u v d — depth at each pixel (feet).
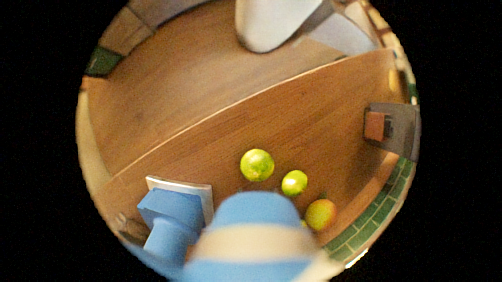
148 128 3.340
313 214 0.742
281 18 1.599
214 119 0.764
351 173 1.051
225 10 3.095
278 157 0.861
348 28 1.622
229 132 0.788
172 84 3.289
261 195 0.306
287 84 0.796
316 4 1.127
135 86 3.031
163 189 0.712
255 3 1.374
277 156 0.859
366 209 0.892
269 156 0.697
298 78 0.801
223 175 0.824
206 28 3.144
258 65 3.586
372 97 0.966
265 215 0.222
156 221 0.480
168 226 0.466
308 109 0.844
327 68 0.824
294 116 0.835
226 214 0.243
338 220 1.052
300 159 0.893
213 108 3.592
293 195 0.727
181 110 3.455
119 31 1.344
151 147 3.439
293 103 0.821
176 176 0.778
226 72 3.490
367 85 0.928
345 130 0.934
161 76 3.180
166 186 0.720
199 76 3.398
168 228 0.451
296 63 3.736
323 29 2.080
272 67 3.652
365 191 1.126
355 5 1.487
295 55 3.689
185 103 3.445
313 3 1.087
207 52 3.305
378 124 0.680
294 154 0.878
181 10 2.467
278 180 0.892
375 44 1.589
